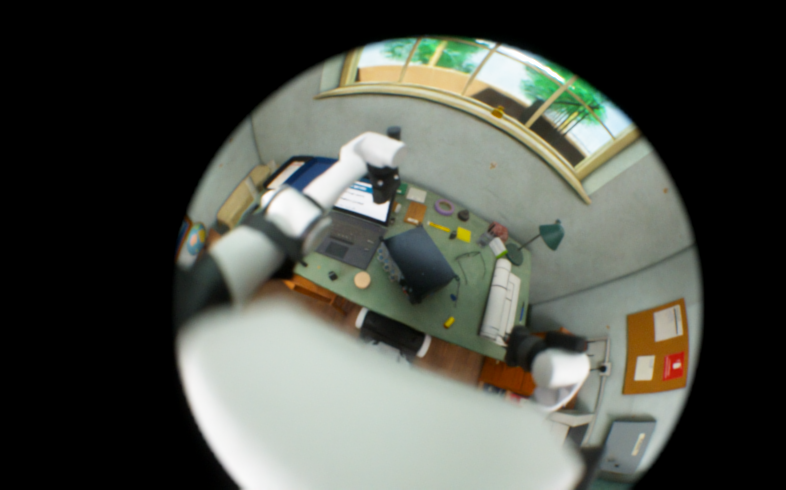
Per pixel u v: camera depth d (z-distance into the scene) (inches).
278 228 5.54
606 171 12.29
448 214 32.68
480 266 32.76
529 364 12.14
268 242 4.96
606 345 29.09
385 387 2.15
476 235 34.39
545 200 25.67
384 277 26.23
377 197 17.06
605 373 25.75
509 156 20.56
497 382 48.09
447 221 32.74
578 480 2.07
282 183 19.88
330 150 24.81
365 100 12.23
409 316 26.24
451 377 56.43
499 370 49.99
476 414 2.47
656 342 12.45
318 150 24.08
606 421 18.71
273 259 5.67
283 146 18.17
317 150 24.01
